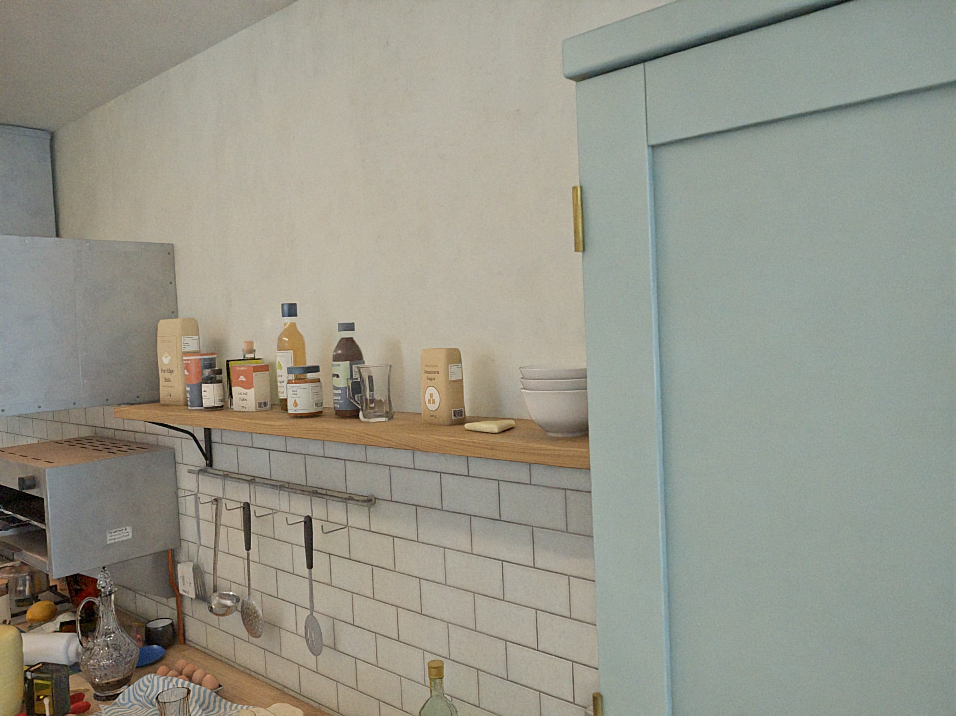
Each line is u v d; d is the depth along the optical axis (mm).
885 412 469
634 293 571
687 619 567
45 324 1997
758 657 533
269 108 1892
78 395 2056
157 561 2319
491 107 1423
